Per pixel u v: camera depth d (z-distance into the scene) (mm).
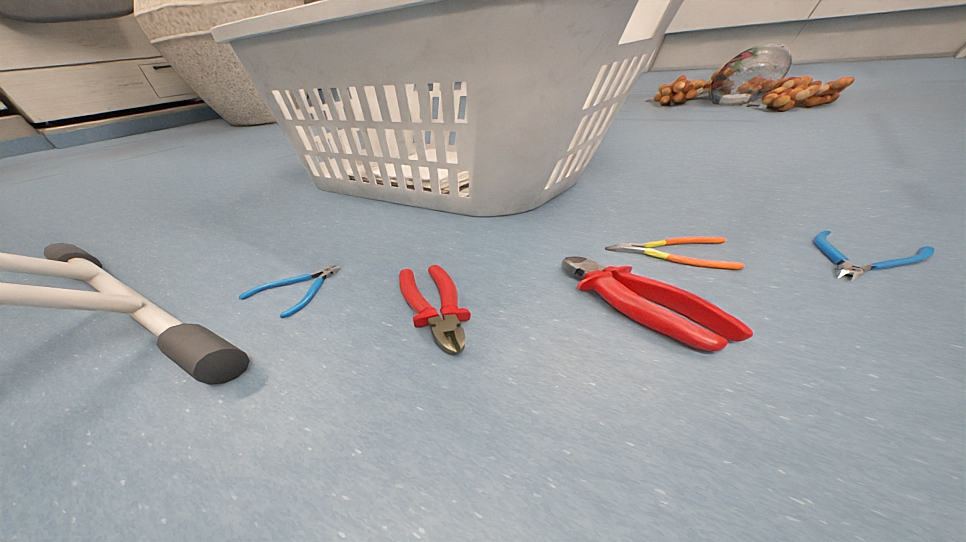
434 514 179
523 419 218
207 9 1001
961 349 229
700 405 214
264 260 427
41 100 1268
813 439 191
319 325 313
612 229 406
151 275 423
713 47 1409
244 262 428
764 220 390
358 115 674
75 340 330
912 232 343
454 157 609
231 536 179
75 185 841
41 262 329
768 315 270
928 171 452
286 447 218
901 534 154
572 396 228
